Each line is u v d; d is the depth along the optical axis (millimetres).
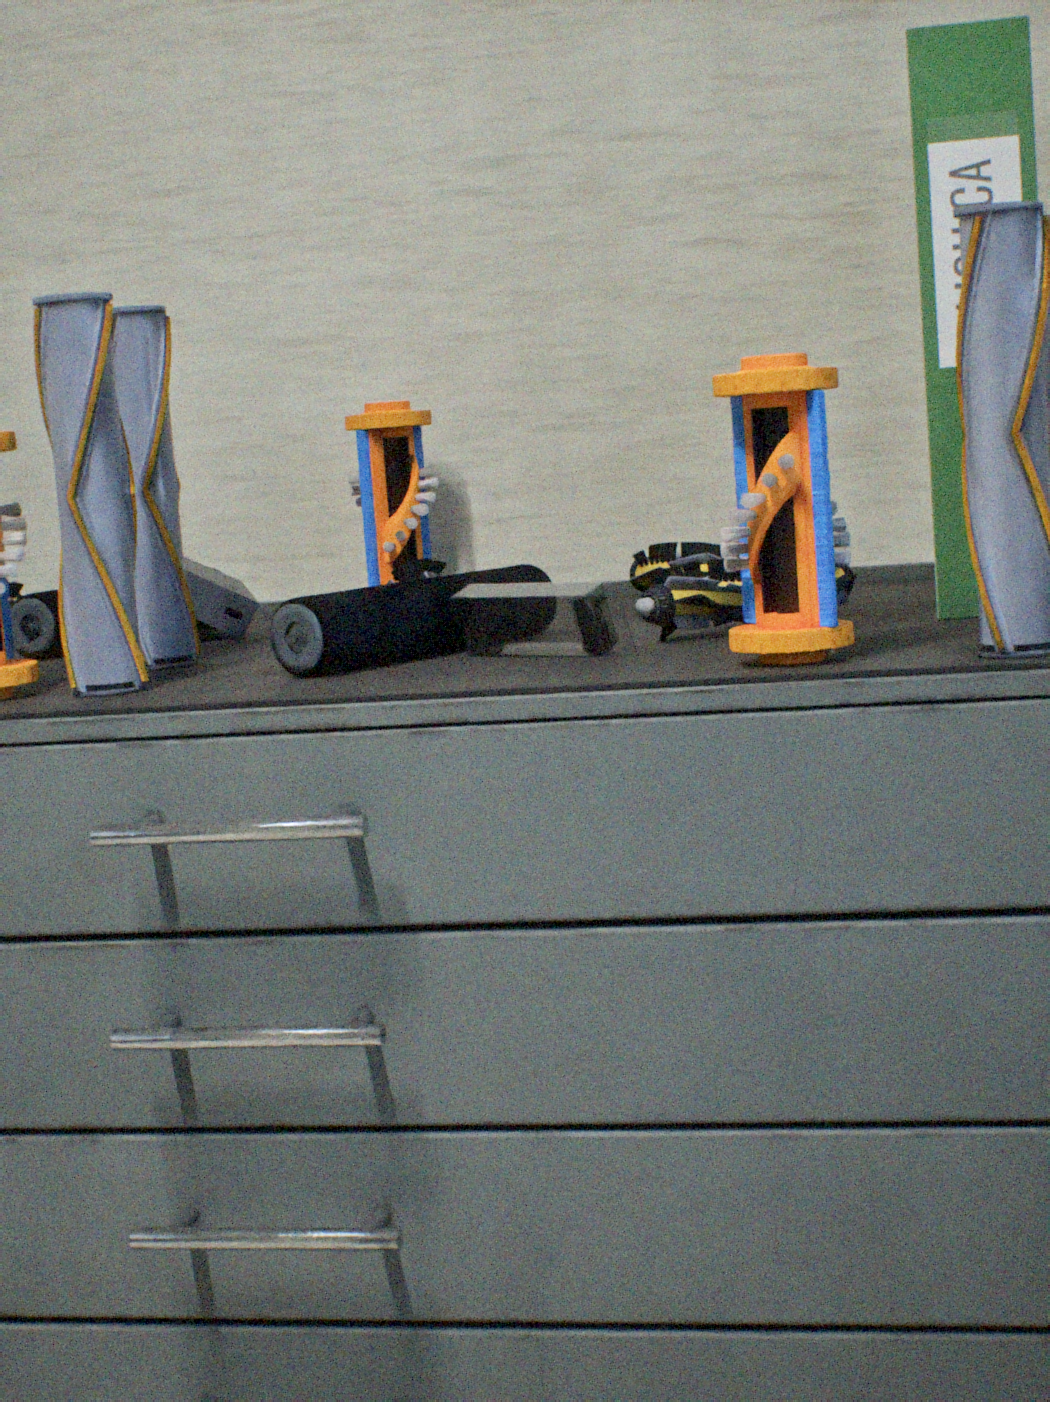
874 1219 1180
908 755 1145
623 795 1178
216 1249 1214
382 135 1794
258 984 1233
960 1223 1171
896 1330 1192
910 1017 1162
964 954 1153
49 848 1248
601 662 1290
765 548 1212
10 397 1886
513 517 1812
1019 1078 1155
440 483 1821
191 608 1453
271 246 1824
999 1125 1167
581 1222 1213
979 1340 1177
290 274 1824
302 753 1211
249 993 1235
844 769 1153
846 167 1724
